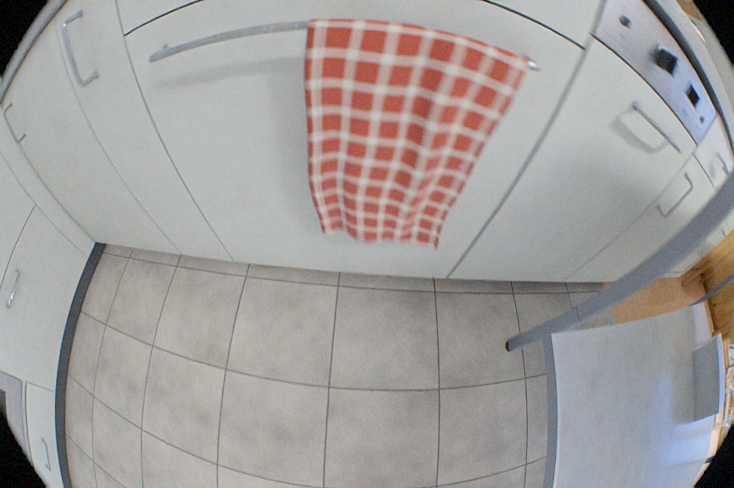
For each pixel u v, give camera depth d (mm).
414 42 176
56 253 390
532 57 193
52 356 293
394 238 442
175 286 682
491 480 437
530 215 432
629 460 229
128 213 462
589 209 394
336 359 631
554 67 194
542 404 563
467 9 164
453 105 227
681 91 109
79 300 532
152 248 619
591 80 188
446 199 357
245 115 285
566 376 411
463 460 482
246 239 548
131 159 319
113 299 604
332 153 301
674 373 350
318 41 177
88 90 168
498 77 193
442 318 718
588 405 362
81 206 422
